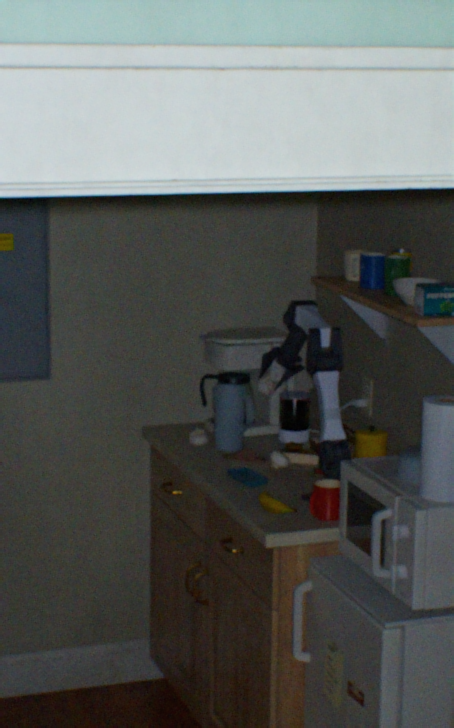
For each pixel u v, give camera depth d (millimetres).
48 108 1355
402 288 4288
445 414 3659
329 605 3963
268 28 1422
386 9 1455
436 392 4503
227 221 5180
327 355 4461
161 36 1392
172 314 5181
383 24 1457
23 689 5251
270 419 5057
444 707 3748
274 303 5290
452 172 1491
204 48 1376
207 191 1476
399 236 4681
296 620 4075
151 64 1363
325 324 4509
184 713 5135
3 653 5220
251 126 1417
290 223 5253
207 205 5147
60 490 5174
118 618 5330
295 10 1427
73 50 1339
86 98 1364
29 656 5243
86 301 5078
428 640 3697
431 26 1473
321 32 1439
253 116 1416
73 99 1360
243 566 4347
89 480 5200
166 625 5111
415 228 4575
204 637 4723
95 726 5031
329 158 1447
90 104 1366
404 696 3706
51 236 4999
